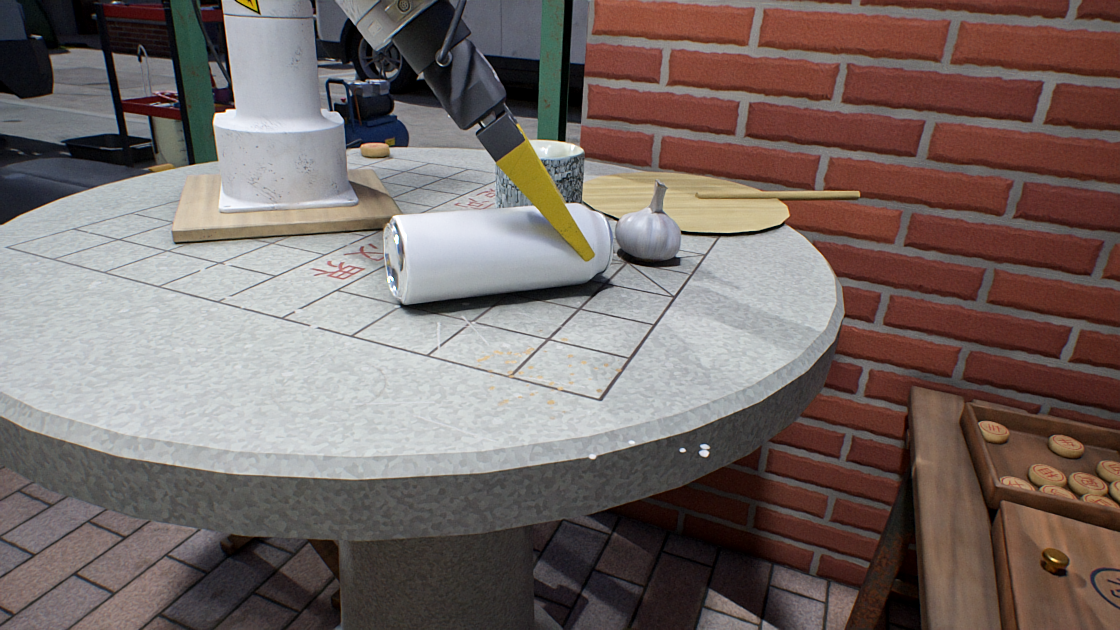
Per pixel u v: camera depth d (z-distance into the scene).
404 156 0.999
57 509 1.339
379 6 0.464
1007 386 1.039
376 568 0.764
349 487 0.357
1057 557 0.654
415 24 0.481
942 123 0.947
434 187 0.853
